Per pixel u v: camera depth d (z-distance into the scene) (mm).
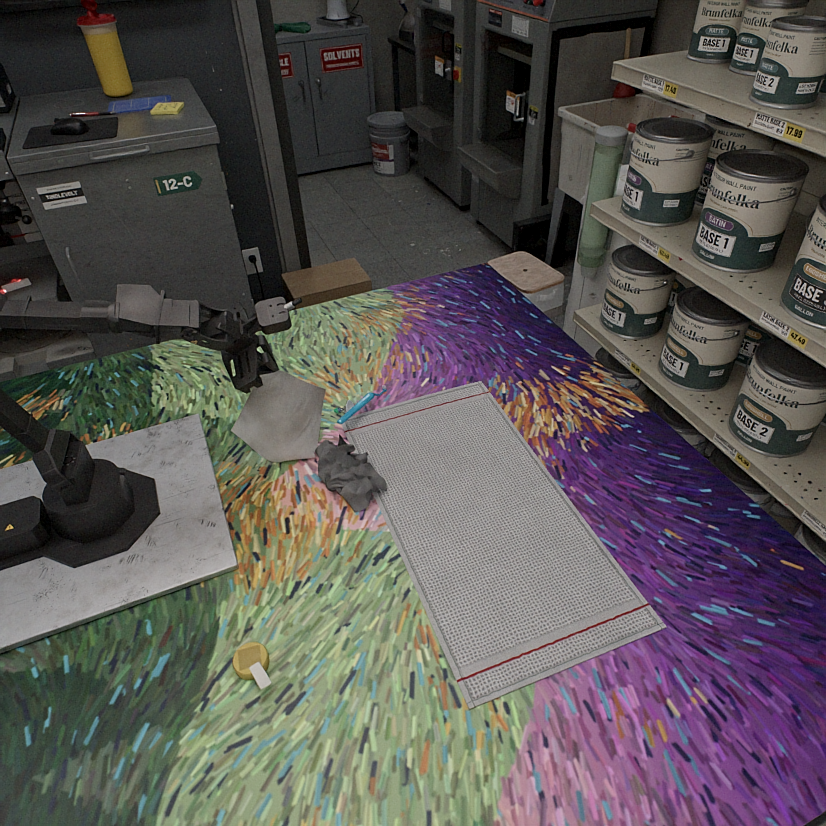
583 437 1236
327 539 1068
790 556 1012
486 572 1005
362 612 961
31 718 856
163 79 2100
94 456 1221
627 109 2996
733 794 759
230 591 997
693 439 1588
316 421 1212
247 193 2540
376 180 4488
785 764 782
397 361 1447
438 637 923
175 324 878
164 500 1129
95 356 1969
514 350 1464
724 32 1285
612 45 2845
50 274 1944
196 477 1170
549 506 1103
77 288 1822
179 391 1389
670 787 767
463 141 3731
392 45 4475
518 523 1077
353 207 4143
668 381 1532
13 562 1026
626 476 1155
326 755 808
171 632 946
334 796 772
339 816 755
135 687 884
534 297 2918
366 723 836
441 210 4062
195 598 989
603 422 1267
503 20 2980
